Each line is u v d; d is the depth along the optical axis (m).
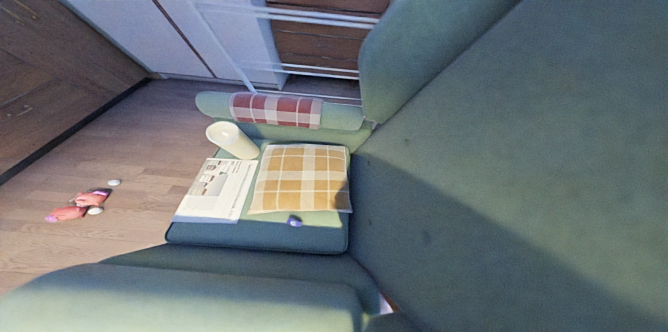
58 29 0.886
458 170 0.200
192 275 0.269
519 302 0.125
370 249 0.355
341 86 1.543
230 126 0.430
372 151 0.480
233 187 0.475
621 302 0.089
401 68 0.291
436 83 0.279
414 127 0.309
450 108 0.236
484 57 0.204
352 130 0.518
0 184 0.825
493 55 0.193
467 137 0.199
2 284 0.622
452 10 0.203
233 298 0.233
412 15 0.212
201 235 0.403
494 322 0.135
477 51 0.216
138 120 1.136
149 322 0.203
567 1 0.141
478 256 0.158
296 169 0.446
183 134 1.092
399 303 0.246
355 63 1.218
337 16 0.297
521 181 0.141
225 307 0.221
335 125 0.490
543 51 0.148
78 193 0.763
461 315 0.160
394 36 0.239
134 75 1.248
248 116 0.467
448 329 0.168
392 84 0.329
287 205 0.403
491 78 0.189
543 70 0.145
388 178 0.355
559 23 0.142
